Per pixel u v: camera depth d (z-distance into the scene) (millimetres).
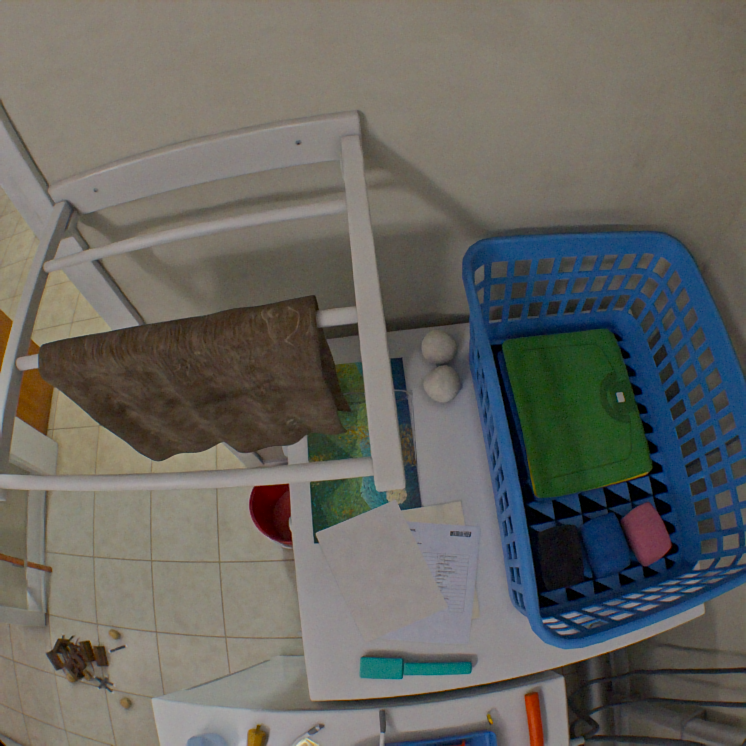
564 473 759
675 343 1101
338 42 469
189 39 428
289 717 644
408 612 729
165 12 386
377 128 593
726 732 590
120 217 657
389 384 416
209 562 1688
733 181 681
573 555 711
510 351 868
